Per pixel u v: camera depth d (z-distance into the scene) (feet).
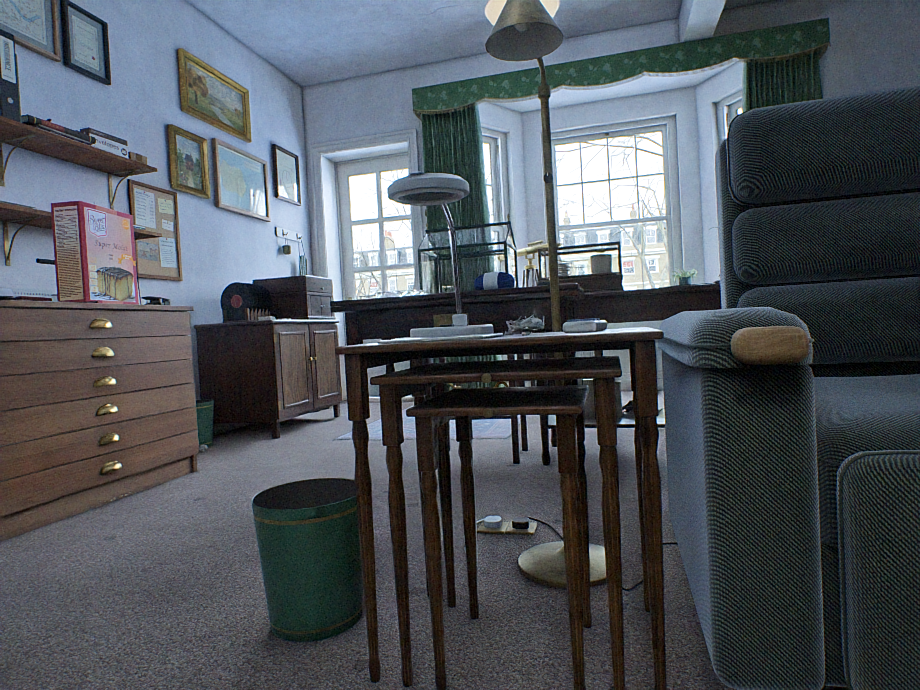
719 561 2.527
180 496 7.630
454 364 3.911
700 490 2.742
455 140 15.619
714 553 2.547
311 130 17.040
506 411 2.981
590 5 13.506
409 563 5.004
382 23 13.787
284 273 15.682
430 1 12.976
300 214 16.649
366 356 3.385
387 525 6.026
